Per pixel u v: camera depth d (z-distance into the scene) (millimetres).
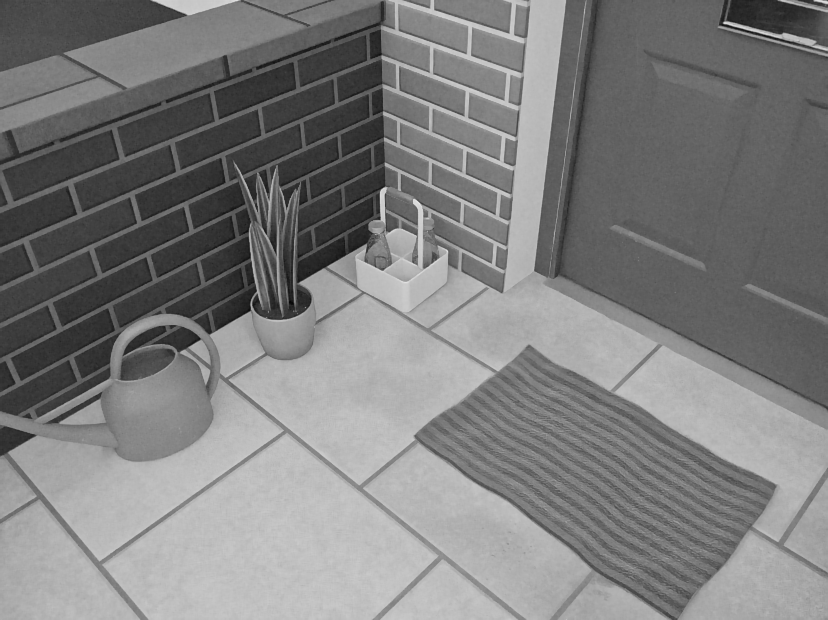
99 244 1574
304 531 1486
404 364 1841
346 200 2075
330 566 1428
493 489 1549
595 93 1752
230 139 1702
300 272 2066
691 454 1619
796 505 1530
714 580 1405
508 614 1355
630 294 1959
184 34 1658
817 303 1622
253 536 1477
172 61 1545
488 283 2059
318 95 1835
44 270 1509
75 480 1579
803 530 1486
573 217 1970
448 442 1644
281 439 1663
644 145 1730
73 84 1461
